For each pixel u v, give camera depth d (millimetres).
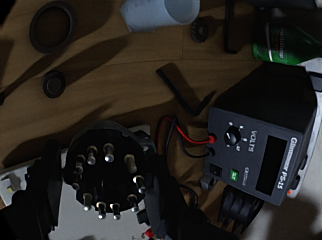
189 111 253
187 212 82
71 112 142
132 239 217
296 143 203
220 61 284
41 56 108
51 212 61
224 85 308
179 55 220
